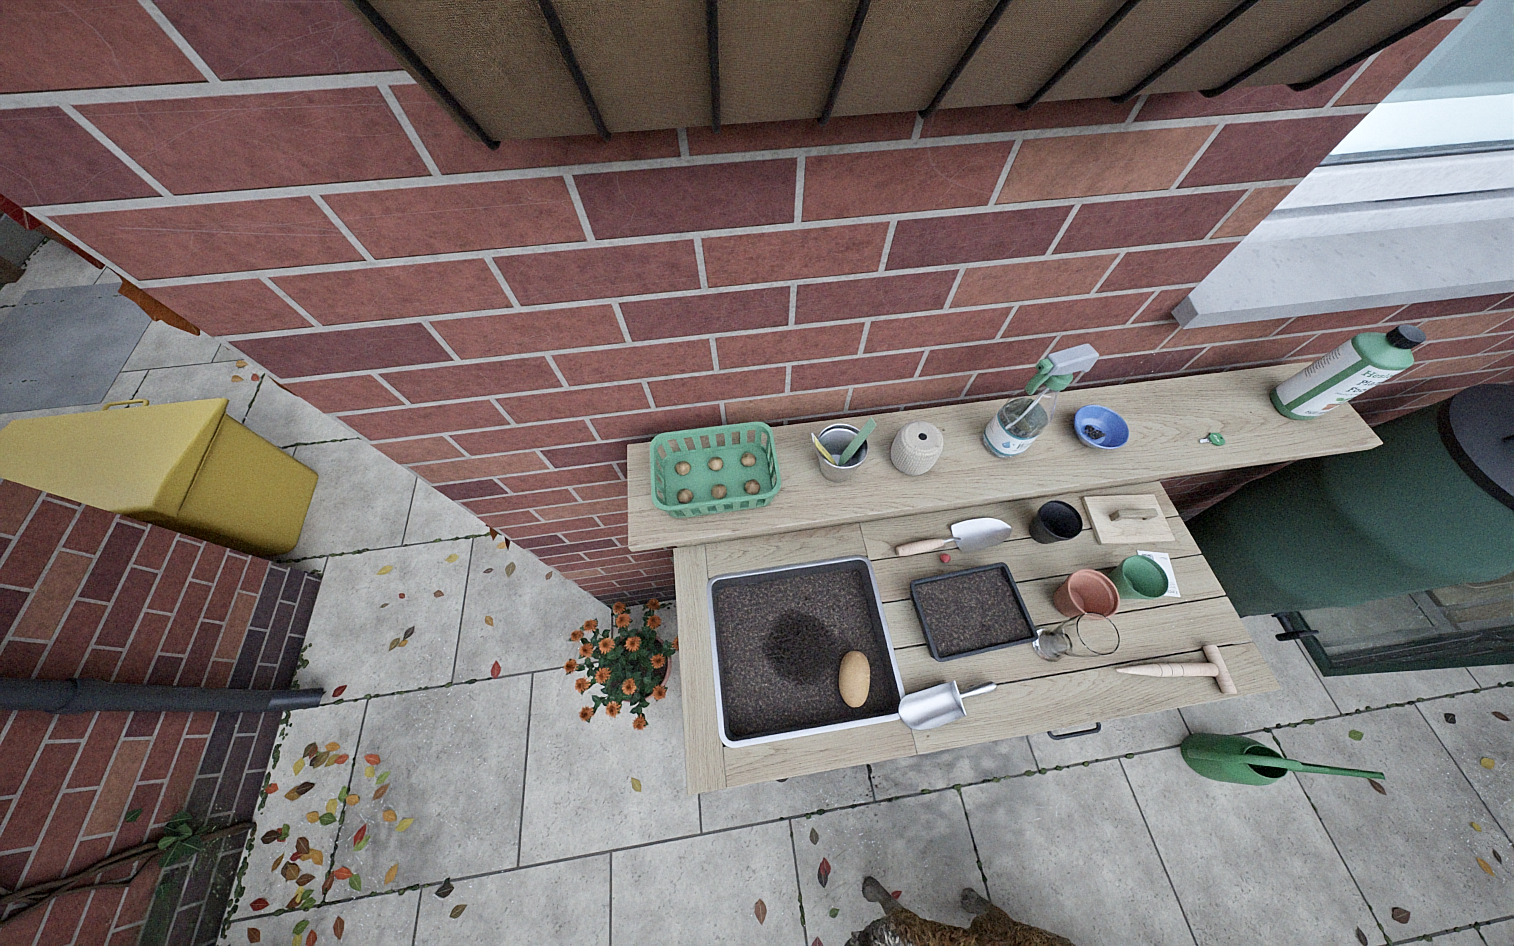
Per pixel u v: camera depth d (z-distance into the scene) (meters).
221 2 0.309
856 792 1.597
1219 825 1.563
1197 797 1.598
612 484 0.966
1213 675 1.013
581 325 0.590
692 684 1.013
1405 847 1.540
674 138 0.419
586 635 1.824
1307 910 1.465
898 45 0.280
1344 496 1.127
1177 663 1.021
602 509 1.062
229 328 0.520
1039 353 0.786
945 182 0.494
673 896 1.468
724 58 0.274
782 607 1.148
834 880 1.489
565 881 1.483
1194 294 0.711
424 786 1.595
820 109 0.333
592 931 1.429
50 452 1.589
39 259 2.771
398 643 1.800
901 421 0.821
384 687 1.734
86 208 0.400
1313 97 0.472
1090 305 0.699
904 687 1.013
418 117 0.378
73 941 1.132
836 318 0.645
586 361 0.646
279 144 0.380
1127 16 0.278
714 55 0.262
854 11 0.251
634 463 0.779
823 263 0.561
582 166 0.428
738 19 0.248
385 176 0.412
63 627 1.183
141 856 1.258
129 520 1.337
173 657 1.397
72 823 1.155
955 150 0.466
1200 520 1.551
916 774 1.622
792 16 0.250
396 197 0.428
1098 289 0.671
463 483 0.877
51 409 2.285
